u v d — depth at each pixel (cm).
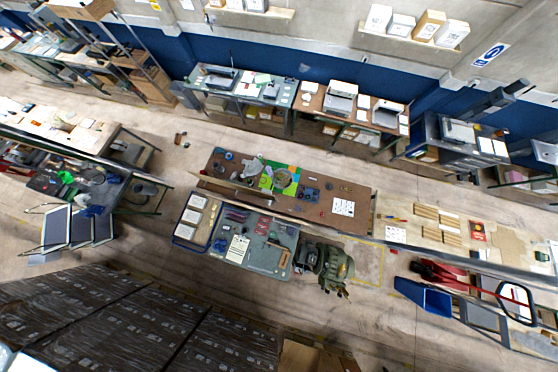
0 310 108.8
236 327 177.4
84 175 173.8
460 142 190.3
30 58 267.2
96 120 200.1
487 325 150.6
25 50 252.0
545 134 177.1
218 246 142.8
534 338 112.7
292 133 281.5
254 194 160.4
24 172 221.3
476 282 202.0
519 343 118.5
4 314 111.3
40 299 132.5
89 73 301.7
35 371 91.1
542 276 47.5
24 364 91.9
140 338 129.2
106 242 217.7
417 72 172.8
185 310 178.2
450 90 170.5
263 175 174.1
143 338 129.6
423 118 210.4
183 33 210.2
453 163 223.1
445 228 156.1
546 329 123.8
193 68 251.6
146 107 317.9
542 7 99.2
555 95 150.6
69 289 153.3
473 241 151.9
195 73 237.7
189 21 192.7
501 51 126.6
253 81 230.1
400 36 137.9
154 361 114.5
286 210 161.8
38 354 95.8
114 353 111.6
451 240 151.0
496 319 152.8
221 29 189.4
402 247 108.7
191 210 153.0
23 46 256.1
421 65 164.9
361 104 209.8
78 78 308.3
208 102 273.6
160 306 172.7
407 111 211.5
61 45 241.1
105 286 173.5
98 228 223.5
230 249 145.9
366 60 174.6
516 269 53.4
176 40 209.0
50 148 135.2
